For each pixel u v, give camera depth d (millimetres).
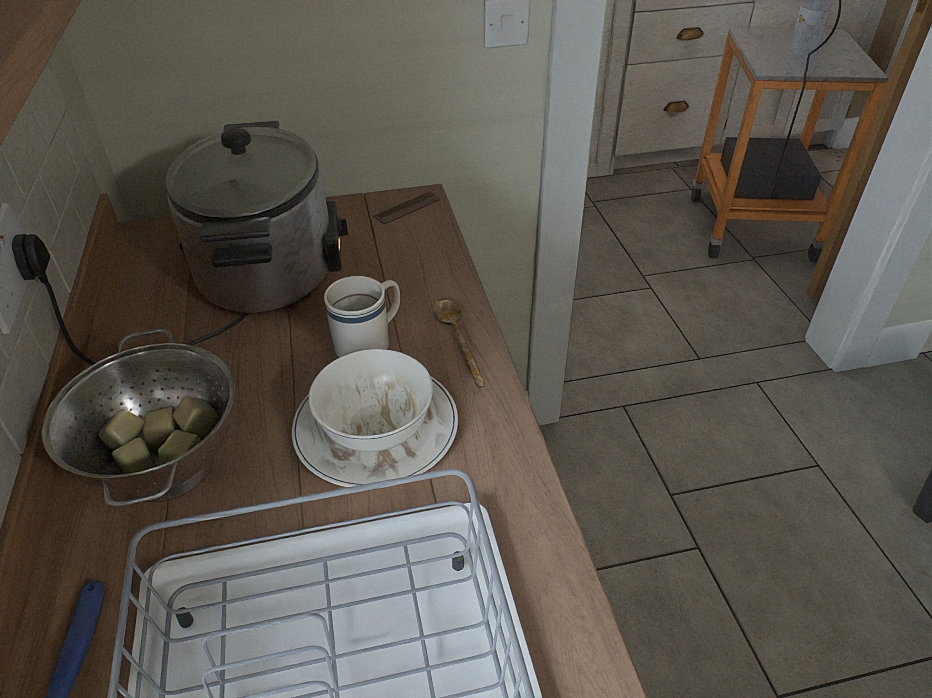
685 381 2262
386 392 938
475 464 879
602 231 2898
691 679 1579
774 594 1726
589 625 725
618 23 2764
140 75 1276
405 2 1294
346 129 1425
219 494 849
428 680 663
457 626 722
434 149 1495
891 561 1791
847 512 1896
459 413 941
